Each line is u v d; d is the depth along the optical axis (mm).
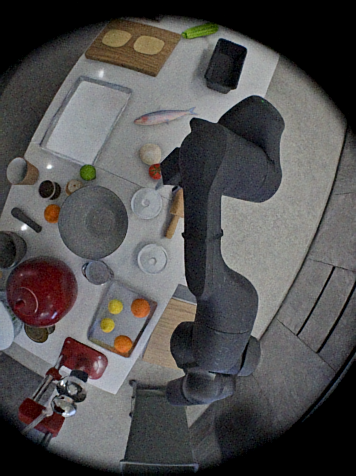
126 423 1860
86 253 704
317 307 1197
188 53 670
